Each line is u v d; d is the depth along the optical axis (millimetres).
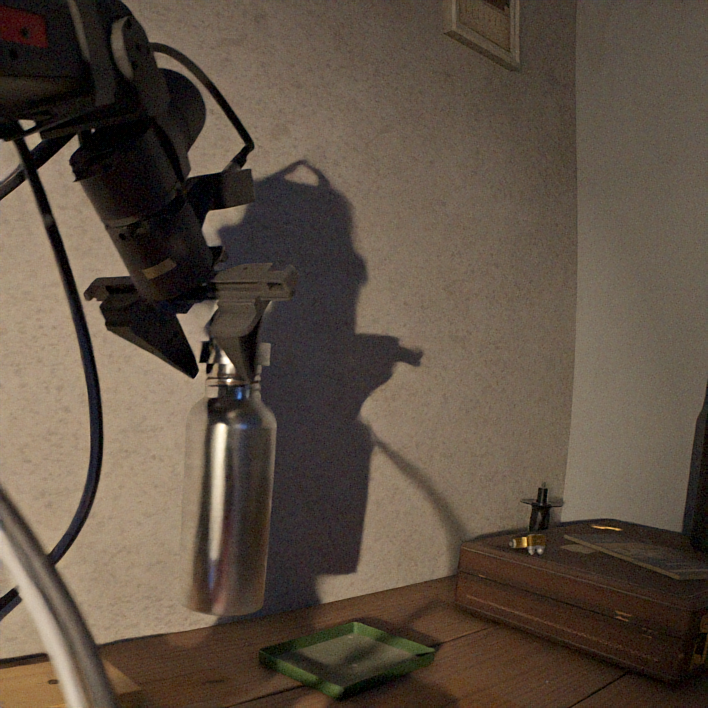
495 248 1008
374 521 964
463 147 940
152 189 393
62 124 384
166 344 517
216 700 643
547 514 1024
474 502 1076
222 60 729
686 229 949
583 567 729
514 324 1060
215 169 750
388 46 841
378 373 919
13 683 592
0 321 672
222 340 448
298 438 870
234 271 448
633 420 1080
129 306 487
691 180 931
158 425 773
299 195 809
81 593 766
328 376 877
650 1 947
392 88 855
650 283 1018
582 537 866
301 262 827
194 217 427
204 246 436
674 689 600
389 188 878
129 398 751
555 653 721
